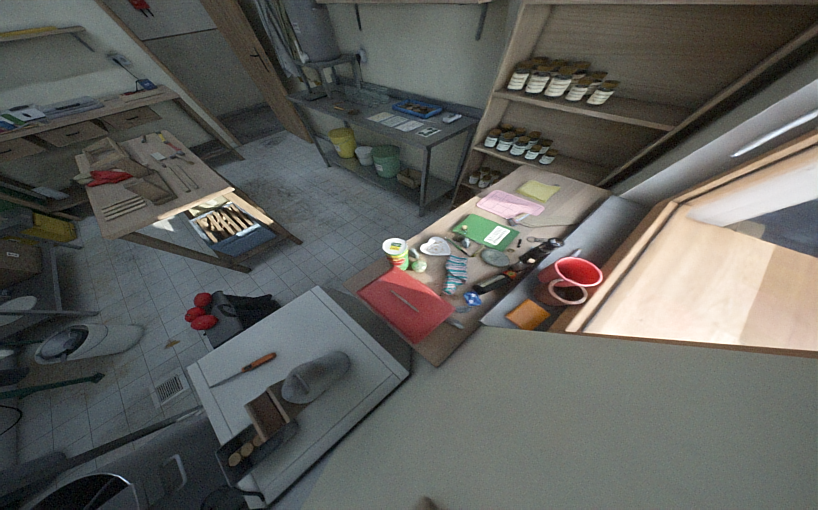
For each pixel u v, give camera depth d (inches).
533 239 25.67
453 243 25.59
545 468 4.96
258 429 15.13
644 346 5.90
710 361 4.48
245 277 64.97
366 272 24.28
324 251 69.20
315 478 15.87
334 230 74.54
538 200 29.56
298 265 66.48
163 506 17.13
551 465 4.93
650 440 4.06
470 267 23.87
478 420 8.23
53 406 47.43
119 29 69.29
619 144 36.74
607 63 30.43
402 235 71.31
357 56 55.45
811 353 5.69
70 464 24.23
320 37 51.36
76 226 84.11
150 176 44.32
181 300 61.52
